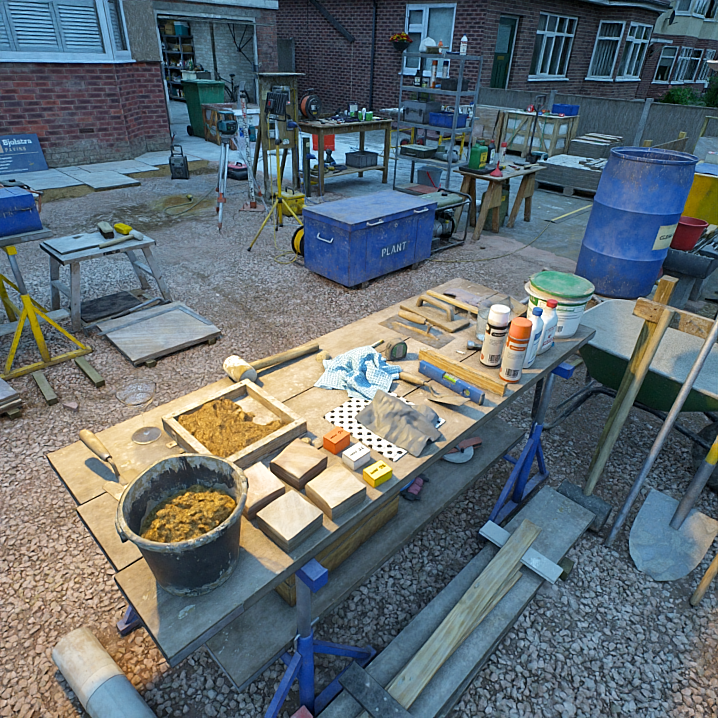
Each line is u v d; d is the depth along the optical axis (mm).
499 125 9867
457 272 4572
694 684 1617
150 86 8139
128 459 1272
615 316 2681
